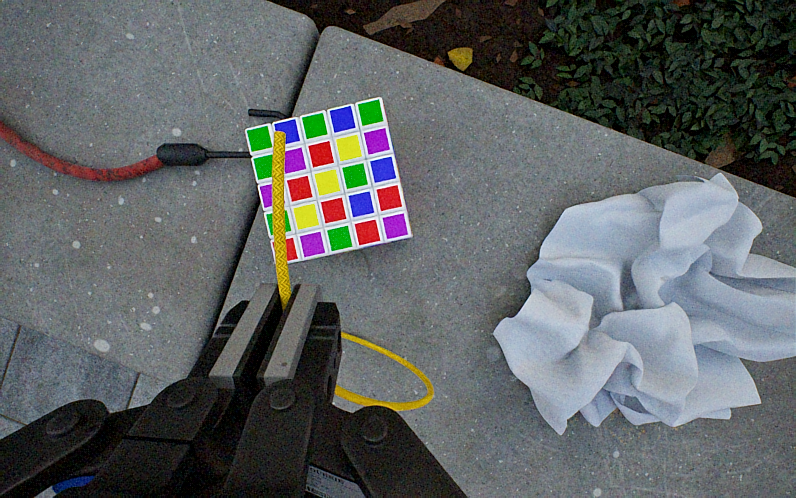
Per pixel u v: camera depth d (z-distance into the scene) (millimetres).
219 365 84
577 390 187
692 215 198
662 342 198
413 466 64
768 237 225
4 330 892
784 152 793
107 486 60
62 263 243
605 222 215
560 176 228
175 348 243
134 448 66
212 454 77
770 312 192
